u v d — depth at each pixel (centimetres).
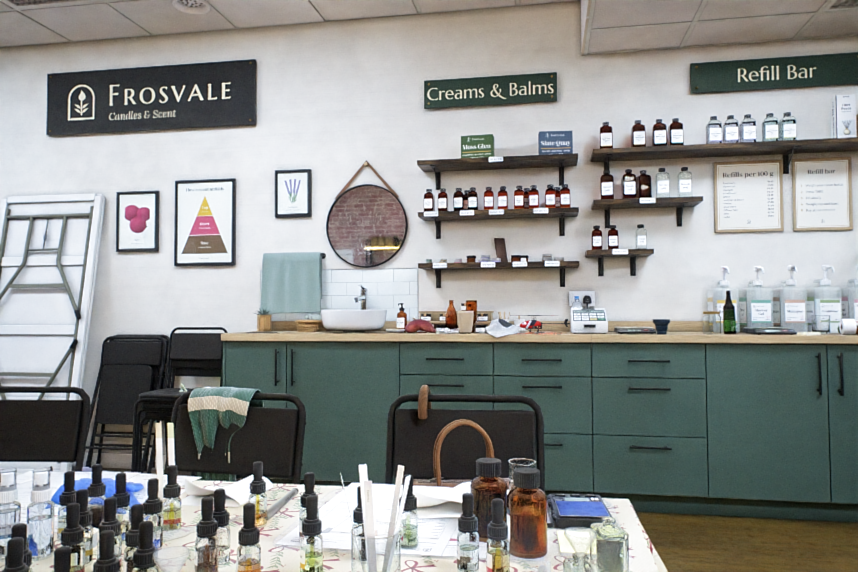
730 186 377.8
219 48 436.6
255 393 172.1
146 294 439.1
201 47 438.9
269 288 414.3
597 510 91.0
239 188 430.5
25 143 459.1
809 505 326.0
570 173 394.4
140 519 70.9
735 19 347.9
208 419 170.1
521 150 399.9
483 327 366.7
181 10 405.9
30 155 458.1
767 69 374.2
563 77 397.2
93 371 443.7
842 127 357.6
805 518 326.1
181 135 439.0
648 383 334.5
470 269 402.6
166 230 438.4
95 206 441.3
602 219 390.2
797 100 374.2
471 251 402.9
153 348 426.1
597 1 327.6
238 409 169.0
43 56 459.2
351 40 421.1
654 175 386.0
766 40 376.3
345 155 418.9
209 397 171.8
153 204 438.8
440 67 410.4
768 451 323.8
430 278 406.6
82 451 183.5
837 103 358.4
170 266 436.9
